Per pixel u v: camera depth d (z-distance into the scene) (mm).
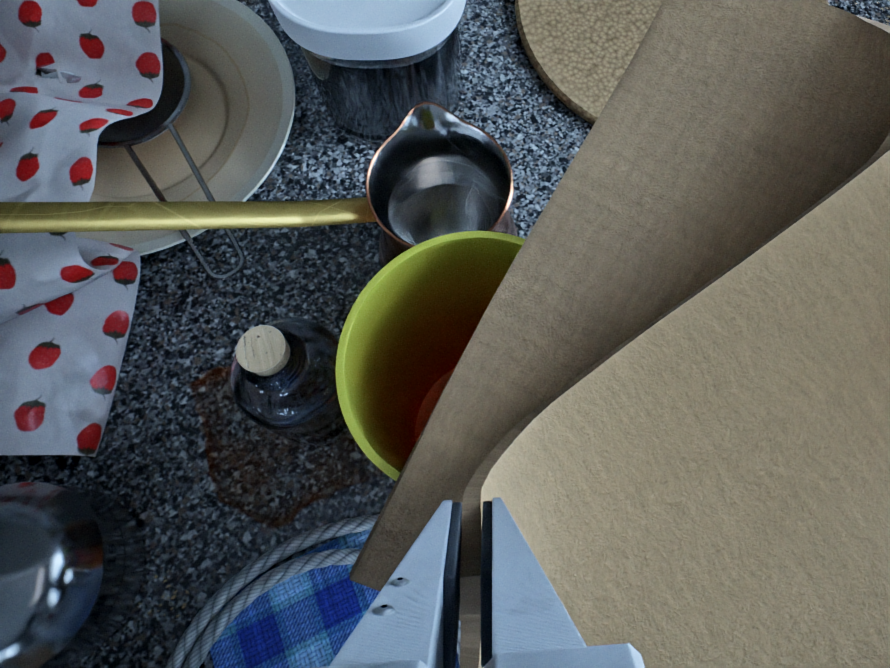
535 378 226
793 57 255
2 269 288
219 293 366
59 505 284
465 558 158
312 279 374
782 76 255
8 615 261
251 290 368
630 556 191
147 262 369
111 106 350
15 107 336
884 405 190
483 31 440
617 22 442
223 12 411
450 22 328
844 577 191
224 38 408
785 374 189
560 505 189
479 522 167
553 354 227
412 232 384
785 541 191
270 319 364
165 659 307
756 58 257
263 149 382
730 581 190
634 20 444
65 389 328
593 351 228
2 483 326
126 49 370
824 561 191
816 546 191
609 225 241
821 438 190
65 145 313
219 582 320
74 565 274
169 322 359
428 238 384
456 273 280
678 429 192
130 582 304
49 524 276
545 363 227
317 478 339
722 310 190
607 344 229
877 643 191
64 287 297
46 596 266
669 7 266
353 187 394
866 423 190
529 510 185
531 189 404
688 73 259
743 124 252
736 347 190
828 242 187
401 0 320
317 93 414
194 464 336
